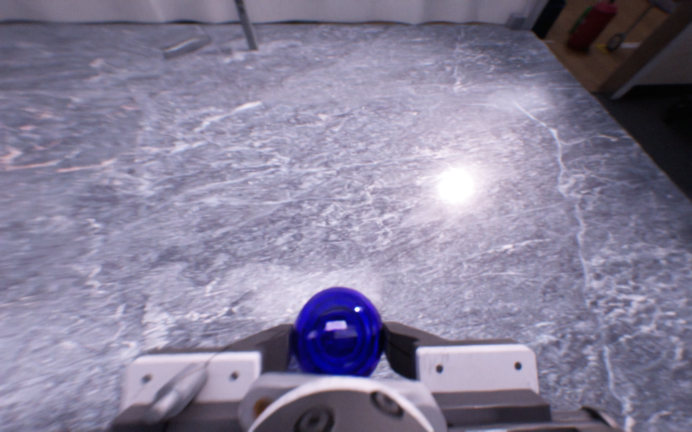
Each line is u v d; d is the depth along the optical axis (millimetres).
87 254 285
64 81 449
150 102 426
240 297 266
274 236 304
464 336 253
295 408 53
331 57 519
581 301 275
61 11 540
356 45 548
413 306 266
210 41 537
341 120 418
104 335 243
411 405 61
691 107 1479
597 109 455
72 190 329
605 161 387
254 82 465
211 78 468
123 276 273
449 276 285
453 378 84
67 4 533
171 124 400
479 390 84
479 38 582
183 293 266
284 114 421
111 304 258
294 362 237
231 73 478
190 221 311
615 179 369
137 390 79
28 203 317
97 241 293
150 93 439
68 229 300
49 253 284
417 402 62
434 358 85
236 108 425
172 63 489
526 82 494
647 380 238
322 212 323
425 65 514
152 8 548
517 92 475
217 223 310
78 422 210
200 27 567
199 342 243
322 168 362
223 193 334
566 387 233
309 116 420
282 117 417
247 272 280
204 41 522
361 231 311
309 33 569
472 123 424
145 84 452
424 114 433
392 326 146
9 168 344
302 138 393
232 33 558
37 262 278
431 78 490
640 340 256
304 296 268
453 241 308
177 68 481
